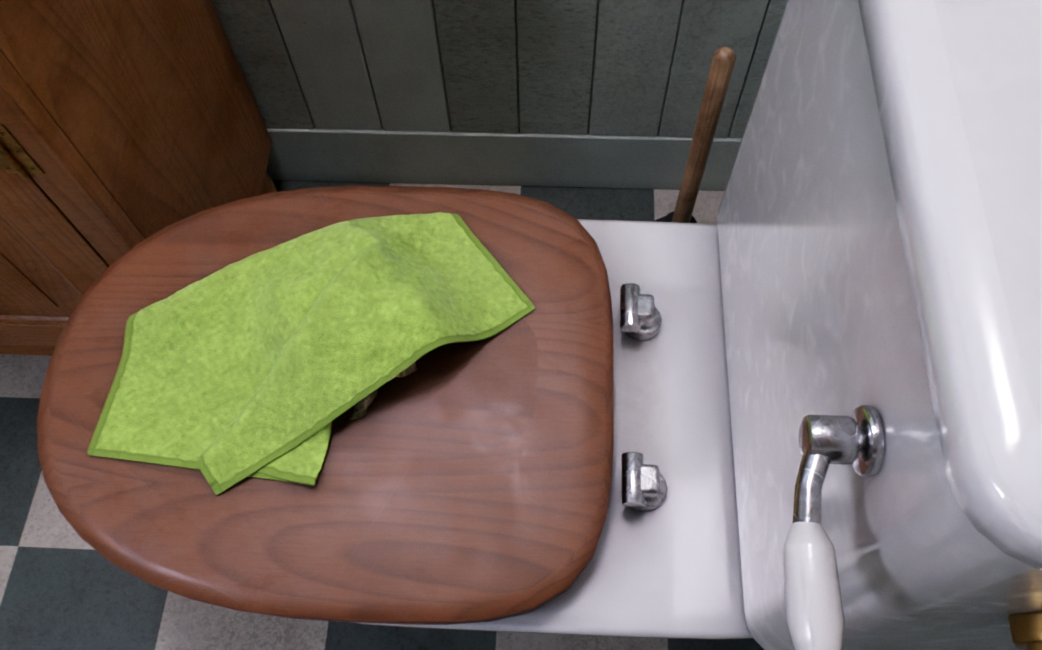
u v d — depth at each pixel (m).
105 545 0.631
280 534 0.626
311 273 0.679
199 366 0.685
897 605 0.397
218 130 1.040
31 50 0.668
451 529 0.625
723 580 0.651
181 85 0.934
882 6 0.372
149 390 0.677
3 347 1.072
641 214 1.288
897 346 0.358
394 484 0.641
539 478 0.640
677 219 1.119
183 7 0.933
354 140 1.234
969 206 0.316
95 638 1.028
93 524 0.635
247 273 0.708
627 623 0.638
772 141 0.579
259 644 1.021
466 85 1.128
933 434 0.322
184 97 0.943
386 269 0.672
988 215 0.313
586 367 0.682
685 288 0.767
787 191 0.537
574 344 0.690
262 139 1.195
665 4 0.992
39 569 1.067
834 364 0.437
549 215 0.750
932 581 0.354
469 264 0.723
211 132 1.019
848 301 0.420
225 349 0.690
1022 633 0.386
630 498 0.644
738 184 0.683
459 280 0.714
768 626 0.566
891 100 0.355
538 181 1.302
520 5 1.003
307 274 0.679
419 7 1.013
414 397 0.672
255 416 0.646
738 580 0.651
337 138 1.232
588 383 0.676
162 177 0.896
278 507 0.635
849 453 0.373
